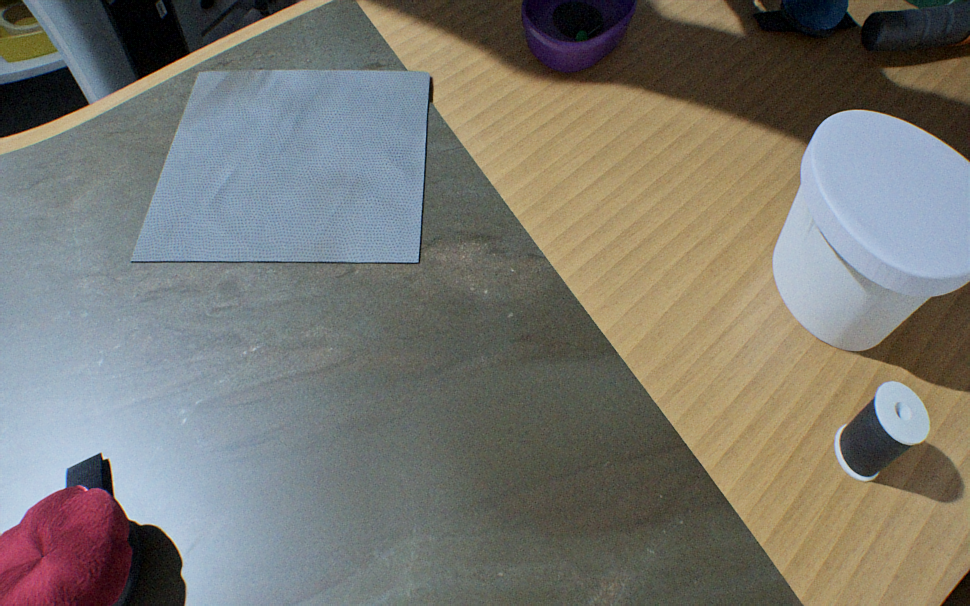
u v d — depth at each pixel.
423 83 0.426
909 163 0.298
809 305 0.324
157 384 0.305
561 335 0.326
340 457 0.288
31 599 0.216
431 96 0.426
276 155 0.387
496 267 0.348
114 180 0.376
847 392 0.315
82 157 0.386
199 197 0.367
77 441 0.287
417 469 0.286
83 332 0.319
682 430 0.303
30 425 0.291
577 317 0.332
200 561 0.262
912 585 0.266
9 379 0.303
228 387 0.305
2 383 0.302
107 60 0.864
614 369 0.316
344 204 0.367
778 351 0.327
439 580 0.261
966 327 0.338
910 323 0.339
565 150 0.402
